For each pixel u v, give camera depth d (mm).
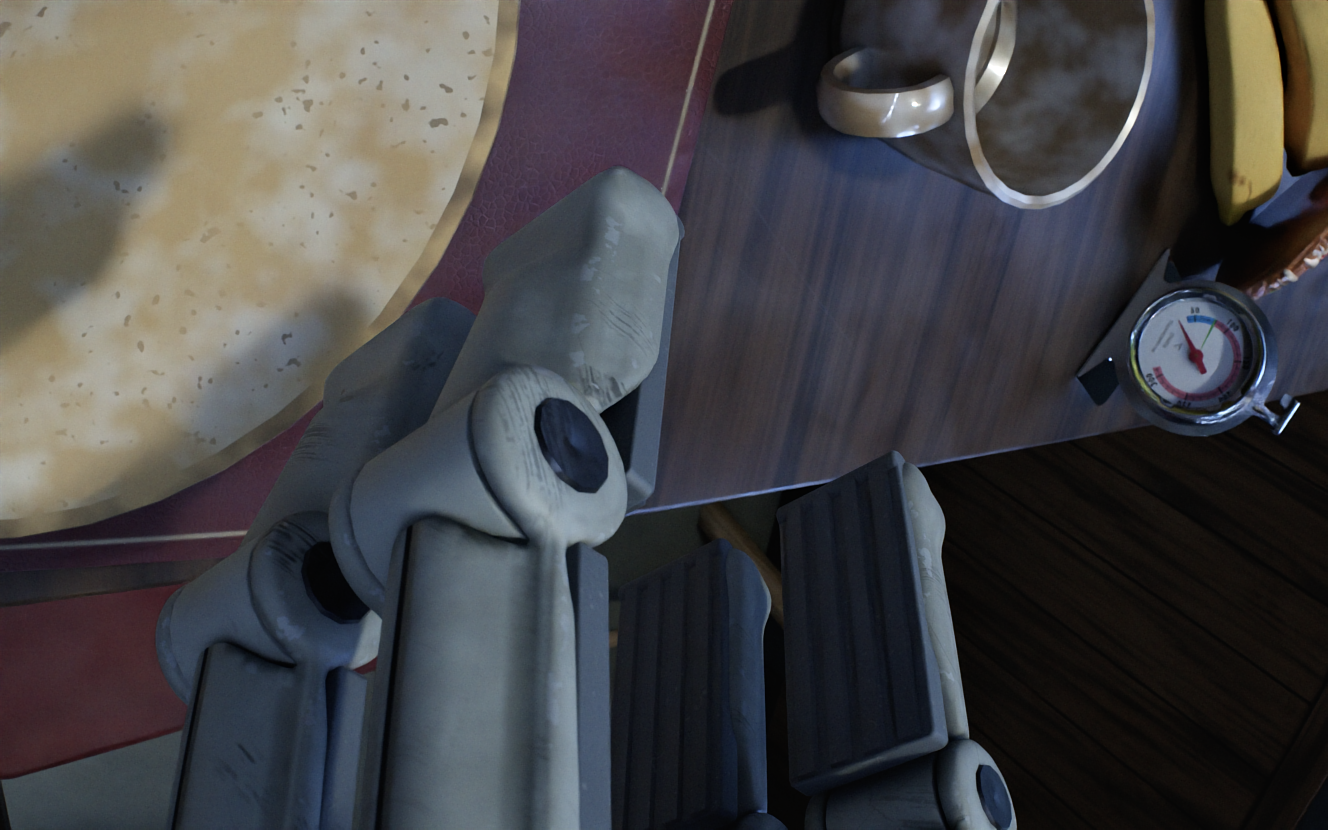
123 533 275
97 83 220
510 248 130
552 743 75
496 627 81
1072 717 1207
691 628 163
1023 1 350
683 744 149
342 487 97
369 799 74
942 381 437
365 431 124
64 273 233
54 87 215
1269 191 461
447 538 86
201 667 101
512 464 85
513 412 88
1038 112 350
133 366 250
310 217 259
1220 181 466
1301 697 974
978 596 1313
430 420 94
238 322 259
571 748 76
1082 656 1192
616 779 152
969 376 446
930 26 289
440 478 88
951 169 313
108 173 230
